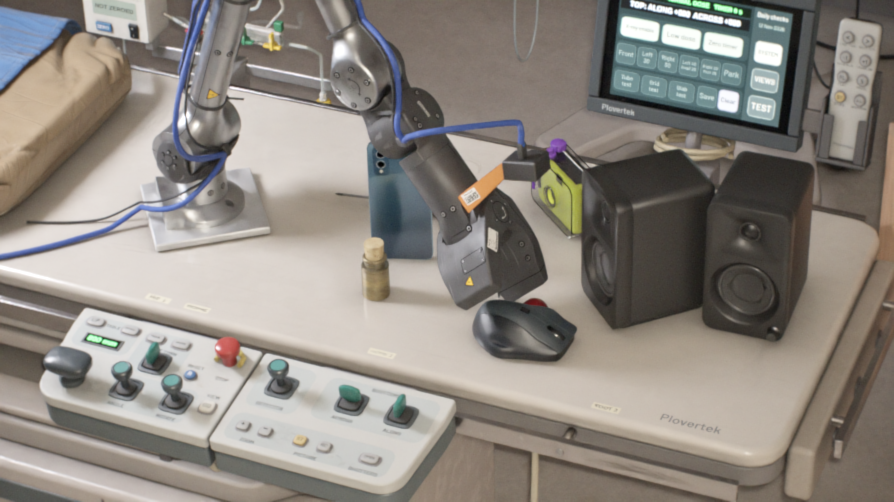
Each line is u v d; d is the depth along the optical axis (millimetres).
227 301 2811
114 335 2748
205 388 2669
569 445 2604
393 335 2746
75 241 2919
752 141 2992
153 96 3213
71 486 2959
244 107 3182
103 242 2922
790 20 2929
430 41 4937
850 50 2905
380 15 5036
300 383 2663
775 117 2974
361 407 2624
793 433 2595
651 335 2732
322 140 3106
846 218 2922
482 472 3275
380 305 2796
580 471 3770
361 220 2947
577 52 4883
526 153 2627
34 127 3008
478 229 2680
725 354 2698
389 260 2873
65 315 2830
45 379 2700
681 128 3026
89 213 2977
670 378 2664
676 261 2709
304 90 4784
